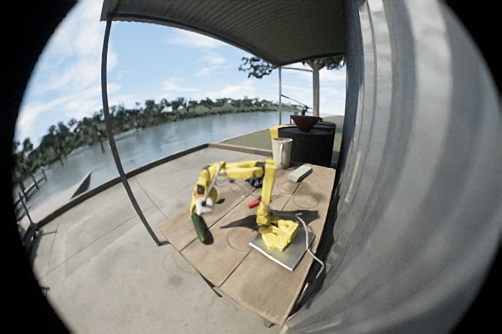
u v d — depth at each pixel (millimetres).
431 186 69
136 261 918
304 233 422
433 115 58
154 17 531
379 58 164
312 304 287
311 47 1813
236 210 560
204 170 325
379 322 55
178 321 541
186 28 856
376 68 183
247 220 507
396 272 79
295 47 1839
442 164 56
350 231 335
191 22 861
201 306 701
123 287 614
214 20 944
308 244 380
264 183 322
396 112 162
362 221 273
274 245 368
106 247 915
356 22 312
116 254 895
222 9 790
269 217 367
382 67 168
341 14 824
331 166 2700
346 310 131
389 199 118
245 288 274
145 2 339
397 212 107
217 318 632
